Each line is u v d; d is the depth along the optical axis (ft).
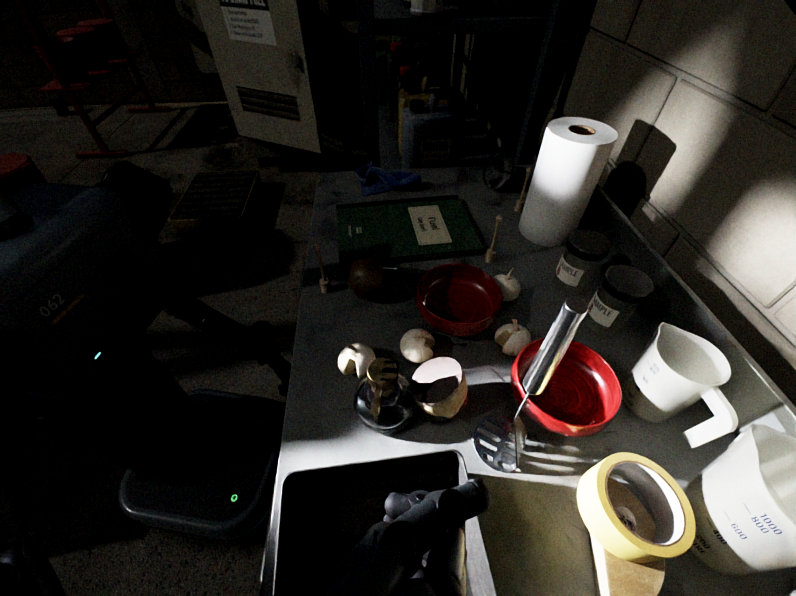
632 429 1.670
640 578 1.228
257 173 8.435
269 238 7.451
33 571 0.952
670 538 1.209
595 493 1.263
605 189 2.822
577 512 1.439
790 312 1.605
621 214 2.339
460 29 2.917
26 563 0.960
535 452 1.600
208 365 5.375
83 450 4.528
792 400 1.613
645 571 1.242
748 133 1.735
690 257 2.094
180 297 3.076
